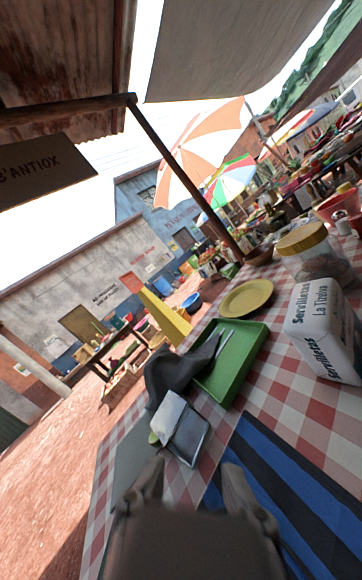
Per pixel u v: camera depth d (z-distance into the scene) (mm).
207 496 221
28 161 878
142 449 356
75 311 5173
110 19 889
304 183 1784
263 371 312
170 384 416
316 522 152
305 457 189
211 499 216
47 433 2950
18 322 4479
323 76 2758
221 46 1223
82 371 4960
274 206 2089
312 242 300
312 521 154
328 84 3280
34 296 4718
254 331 412
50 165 922
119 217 8331
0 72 787
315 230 297
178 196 4063
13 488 2125
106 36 932
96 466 417
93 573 239
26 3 680
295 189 1869
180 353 589
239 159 3329
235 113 2544
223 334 494
